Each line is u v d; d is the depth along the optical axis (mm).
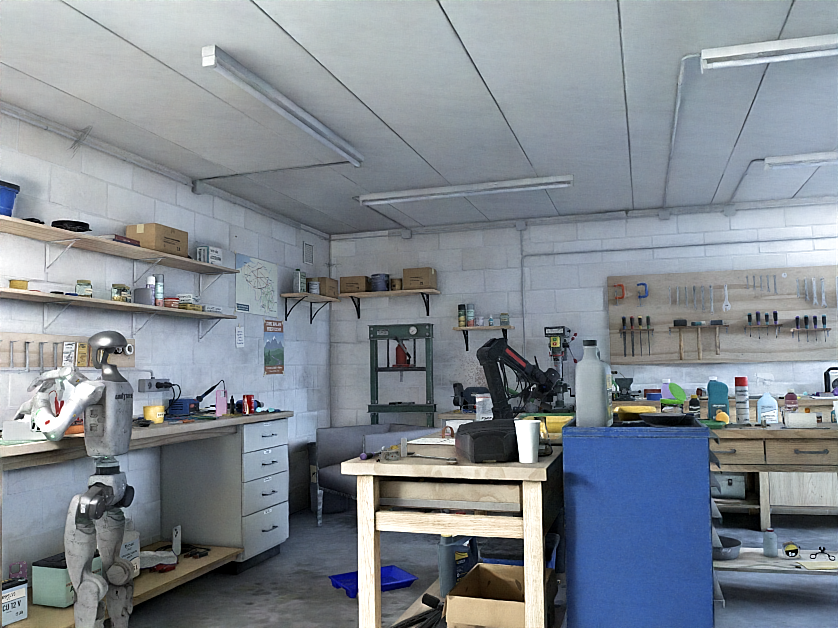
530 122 3592
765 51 2675
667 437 2156
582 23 2541
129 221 3928
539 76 3016
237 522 3902
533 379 2946
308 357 6000
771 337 5245
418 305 6187
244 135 3717
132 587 2772
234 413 4212
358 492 2373
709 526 2098
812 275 5186
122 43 2624
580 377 2284
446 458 2386
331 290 5973
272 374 5403
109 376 2651
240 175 4430
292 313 5756
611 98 3273
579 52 2783
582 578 2202
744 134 3795
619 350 5588
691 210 5531
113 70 2861
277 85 3067
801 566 3222
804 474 4582
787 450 3214
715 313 5383
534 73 2984
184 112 3361
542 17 2496
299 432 5784
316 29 2562
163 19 2452
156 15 2422
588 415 2264
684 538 2117
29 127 3270
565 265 5813
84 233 3594
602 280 5709
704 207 5504
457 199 5232
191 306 4175
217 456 3972
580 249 5783
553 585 2571
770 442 3240
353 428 5286
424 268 5961
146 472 3978
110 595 2709
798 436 3160
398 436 4770
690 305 5445
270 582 3755
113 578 2702
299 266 5906
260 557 4144
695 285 5444
